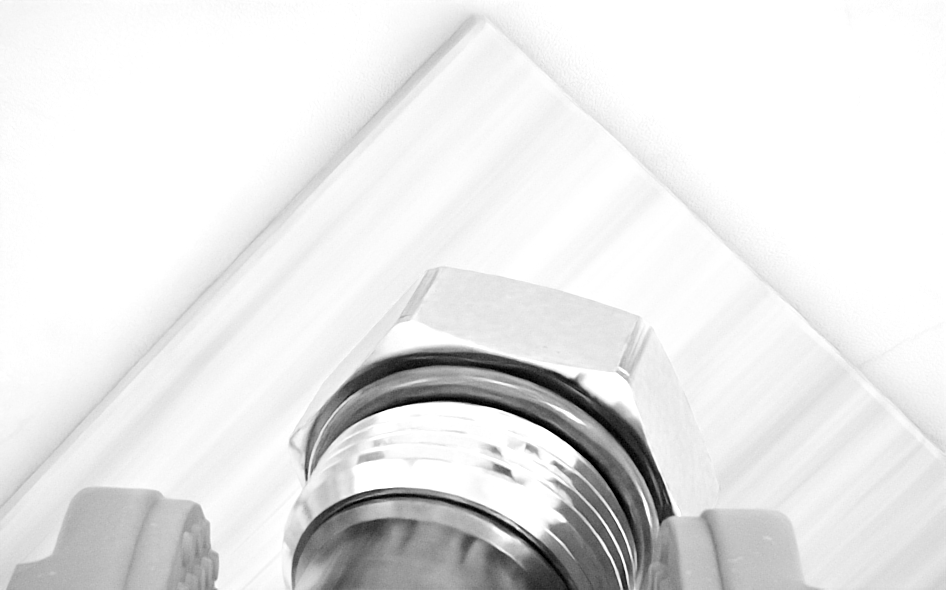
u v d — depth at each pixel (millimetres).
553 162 405
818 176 426
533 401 177
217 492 423
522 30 403
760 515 160
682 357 427
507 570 167
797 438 439
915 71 420
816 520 449
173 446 417
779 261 433
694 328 424
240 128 402
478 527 168
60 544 153
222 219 410
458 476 169
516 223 409
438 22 400
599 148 405
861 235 433
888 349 446
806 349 431
